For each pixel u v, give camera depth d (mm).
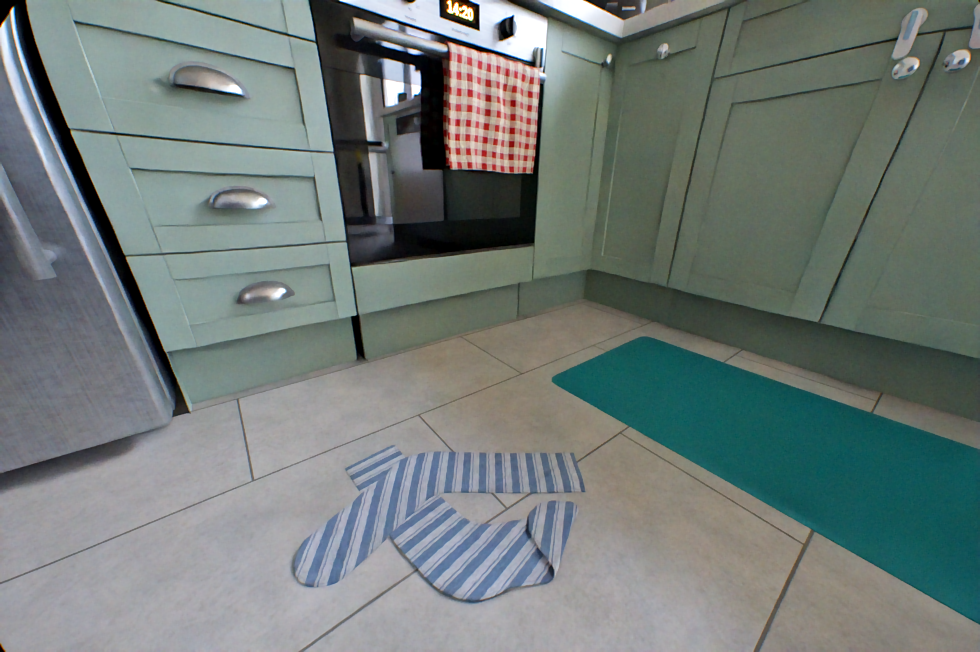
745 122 926
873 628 416
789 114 860
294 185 718
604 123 1201
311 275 791
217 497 555
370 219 822
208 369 775
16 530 506
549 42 970
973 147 682
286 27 635
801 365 996
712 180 1008
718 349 1098
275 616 408
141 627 401
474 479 592
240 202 648
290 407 773
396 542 486
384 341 1001
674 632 401
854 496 580
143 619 408
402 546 481
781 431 725
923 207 740
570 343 1115
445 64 787
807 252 888
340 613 411
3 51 430
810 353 975
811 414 783
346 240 885
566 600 427
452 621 405
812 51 806
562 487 579
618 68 1142
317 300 816
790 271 922
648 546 493
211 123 613
